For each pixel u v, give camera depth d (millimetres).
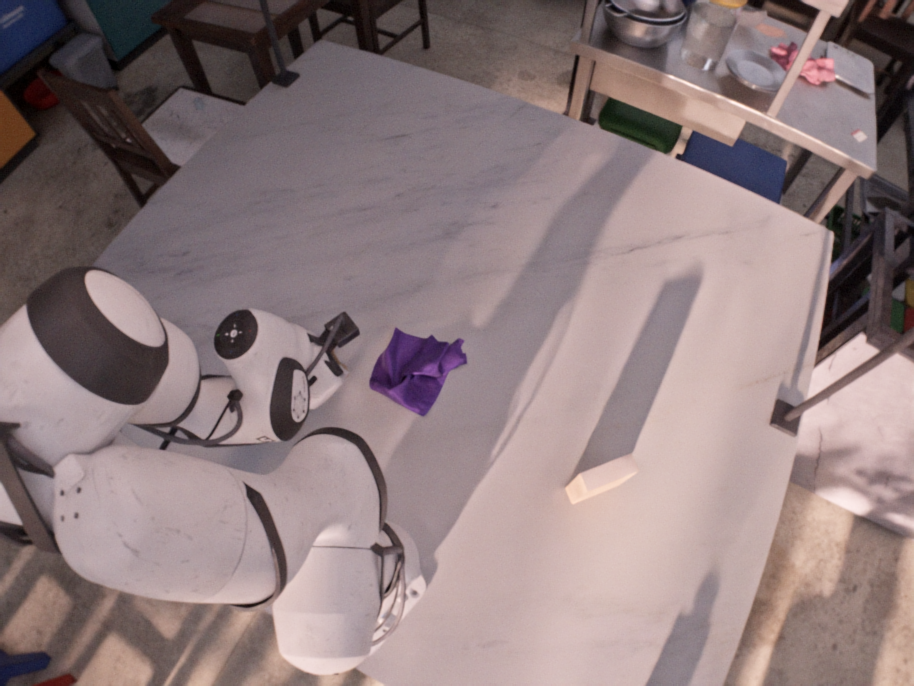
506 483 896
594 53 1329
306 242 1118
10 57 2058
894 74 2578
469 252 1111
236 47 1630
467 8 2832
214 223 1142
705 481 898
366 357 998
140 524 278
